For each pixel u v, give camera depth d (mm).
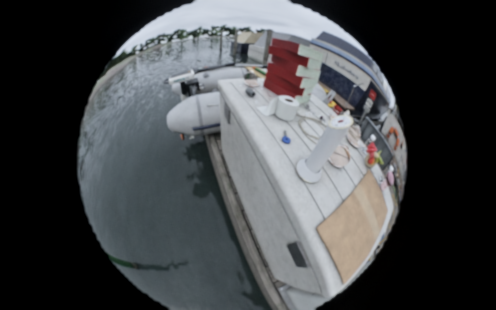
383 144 1082
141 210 1098
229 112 564
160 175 1384
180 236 1029
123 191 1172
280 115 437
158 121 1965
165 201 1212
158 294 522
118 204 1057
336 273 157
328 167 334
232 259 961
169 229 1049
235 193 892
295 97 497
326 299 143
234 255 985
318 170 285
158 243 938
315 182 297
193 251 963
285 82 516
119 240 793
